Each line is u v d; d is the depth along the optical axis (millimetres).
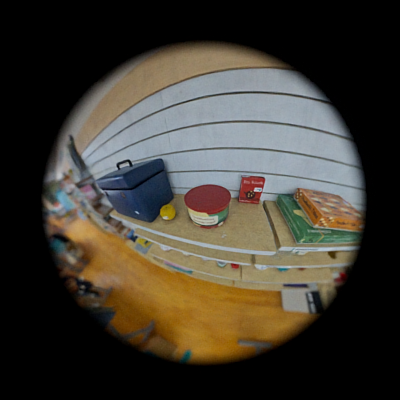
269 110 204
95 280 1148
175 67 164
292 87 134
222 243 268
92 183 885
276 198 395
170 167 450
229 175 399
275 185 359
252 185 353
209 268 667
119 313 802
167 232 320
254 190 364
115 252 1776
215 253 480
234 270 629
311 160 242
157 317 864
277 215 326
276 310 786
